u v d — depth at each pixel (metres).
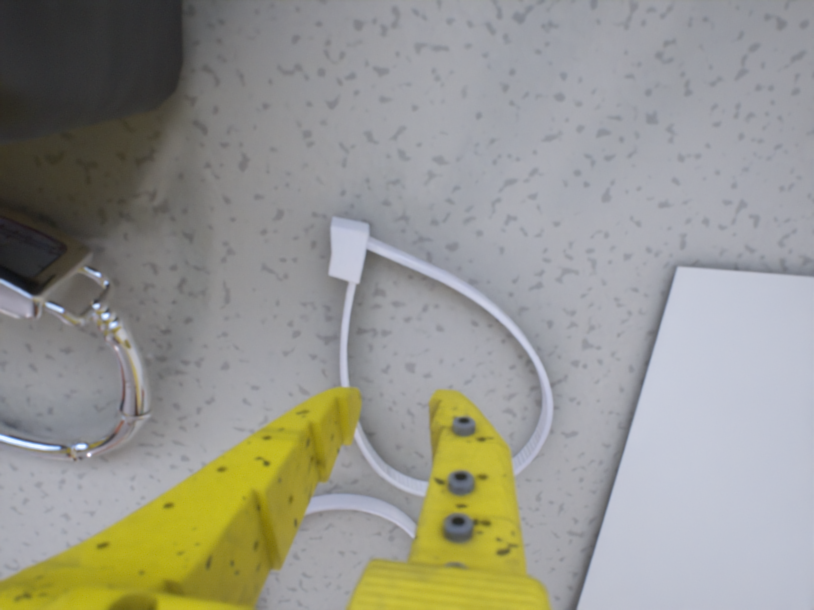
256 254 0.127
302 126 0.117
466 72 0.115
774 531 0.168
